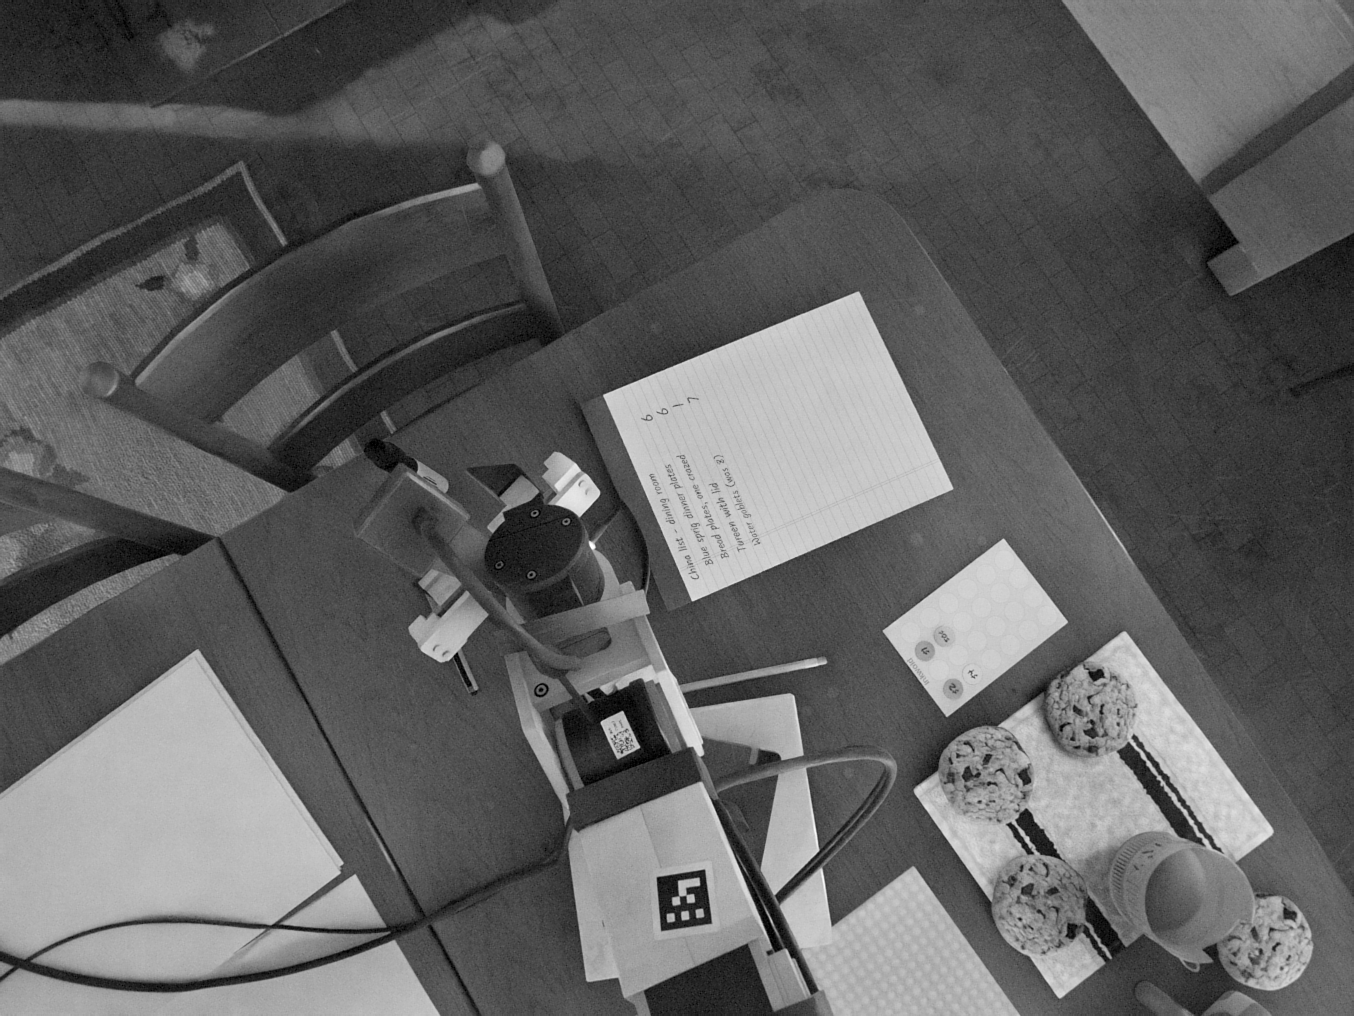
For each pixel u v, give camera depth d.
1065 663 0.676
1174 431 1.479
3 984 0.635
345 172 1.535
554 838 0.657
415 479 0.359
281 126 1.547
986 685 0.673
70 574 0.721
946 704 0.671
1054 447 0.699
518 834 0.658
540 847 0.656
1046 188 1.537
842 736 0.668
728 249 0.720
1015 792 0.650
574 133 1.547
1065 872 0.644
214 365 0.577
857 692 0.673
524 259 0.646
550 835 0.658
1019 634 0.678
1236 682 1.423
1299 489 1.467
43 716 0.667
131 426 1.464
